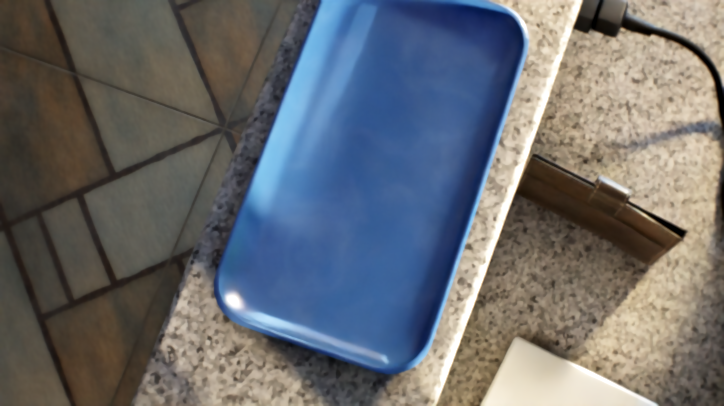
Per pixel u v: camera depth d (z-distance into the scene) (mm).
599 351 745
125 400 1650
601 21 730
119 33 1778
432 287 555
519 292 754
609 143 777
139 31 1778
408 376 555
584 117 781
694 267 757
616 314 750
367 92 580
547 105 783
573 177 686
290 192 569
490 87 580
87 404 1648
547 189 724
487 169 562
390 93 580
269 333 544
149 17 1784
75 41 1776
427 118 577
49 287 1688
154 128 1742
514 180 578
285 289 558
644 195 768
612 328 748
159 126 1743
